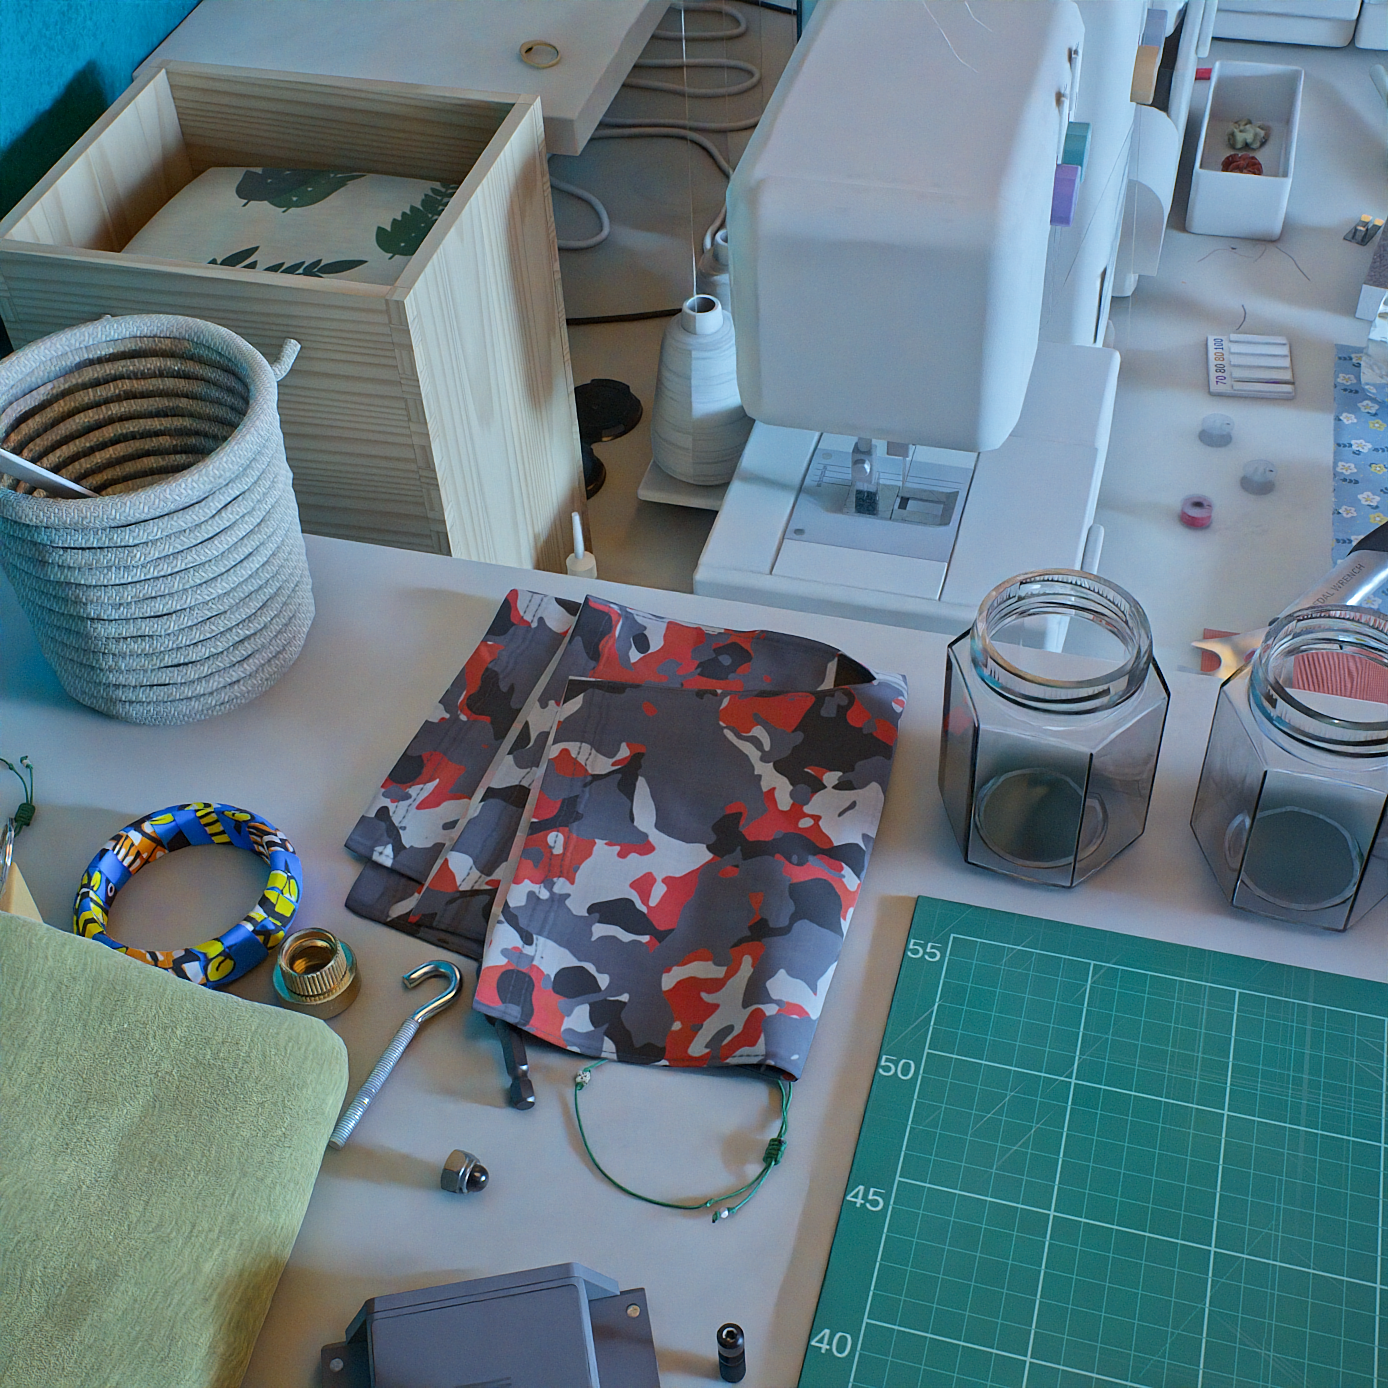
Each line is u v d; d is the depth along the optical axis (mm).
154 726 770
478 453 899
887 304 840
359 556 837
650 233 1354
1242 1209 594
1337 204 1337
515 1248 600
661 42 1554
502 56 987
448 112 911
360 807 733
